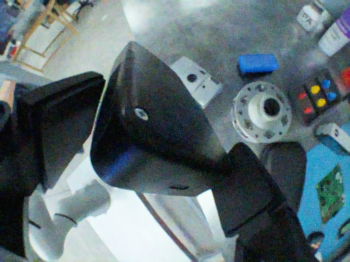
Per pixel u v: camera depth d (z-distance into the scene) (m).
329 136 0.182
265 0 0.271
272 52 0.270
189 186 0.052
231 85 0.291
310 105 0.240
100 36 1.527
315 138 0.237
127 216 0.531
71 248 1.500
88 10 1.725
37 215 0.230
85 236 1.413
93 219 0.574
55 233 0.253
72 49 1.665
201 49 0.310
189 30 0.320
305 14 0.197
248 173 0.056
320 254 0.182
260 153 0.270
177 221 1.165
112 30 1.483
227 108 0.291
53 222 0.278
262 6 0.274
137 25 0.358
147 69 0.064
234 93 0.289
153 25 0.345
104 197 0.525
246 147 0.066
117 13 1.508
